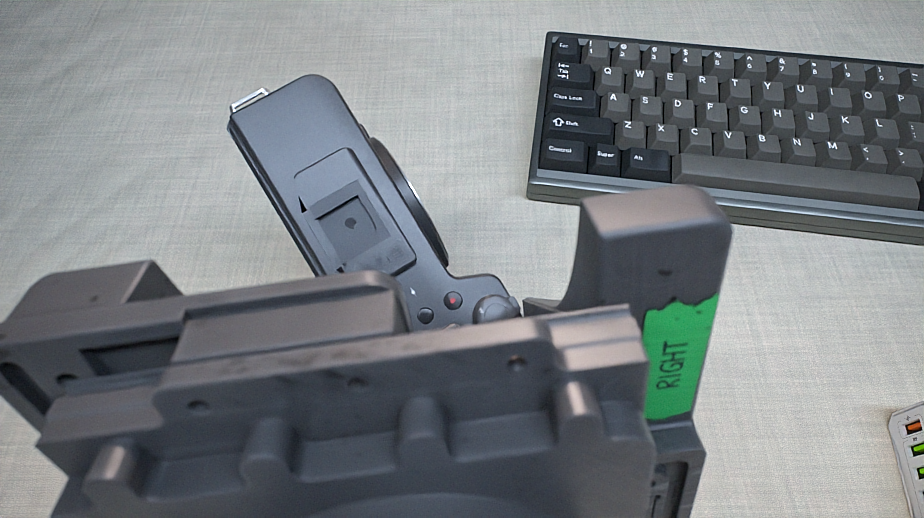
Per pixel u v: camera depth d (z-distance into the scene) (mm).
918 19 423
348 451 76
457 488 78
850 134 327
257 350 74
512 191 350
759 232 332
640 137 329
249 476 72
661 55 353
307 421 75
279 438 72
